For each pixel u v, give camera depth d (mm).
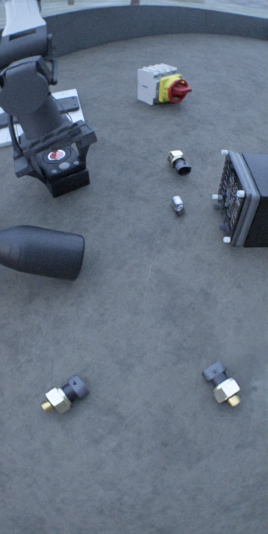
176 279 433
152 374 363
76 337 386
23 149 402
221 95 752
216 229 482
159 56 945
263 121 684
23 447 308
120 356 375
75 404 341
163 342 385
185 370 365
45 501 267
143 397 348
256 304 413
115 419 333
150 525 253
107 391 351
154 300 416
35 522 242
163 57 939
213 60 964
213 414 336
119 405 342
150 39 1143
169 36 1222
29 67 282
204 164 568
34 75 292
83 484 288
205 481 290
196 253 457
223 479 289
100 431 325
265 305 412
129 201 511
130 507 271
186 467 301
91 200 512
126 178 542
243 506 259
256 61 1078
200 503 271
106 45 1060
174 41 1138
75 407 340
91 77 807
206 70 873
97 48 1029
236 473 292
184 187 531
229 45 1240
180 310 408
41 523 242
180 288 425
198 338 387
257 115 700
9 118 403
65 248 383
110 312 406
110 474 297
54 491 278
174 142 605
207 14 1265
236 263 448
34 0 282
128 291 422
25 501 262
